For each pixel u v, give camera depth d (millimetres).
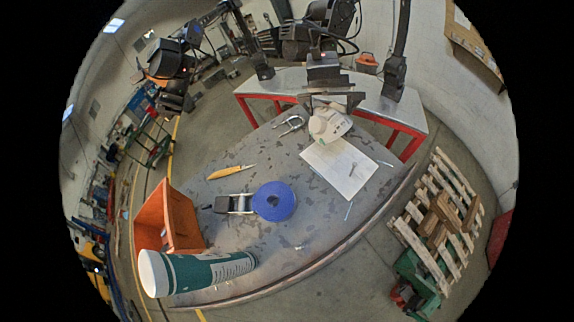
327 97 516
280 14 1766
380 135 1161
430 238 472
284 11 1779
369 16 902
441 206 447
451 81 565
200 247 253
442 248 394
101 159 3027
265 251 251
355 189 277
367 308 458
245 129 1661
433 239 434
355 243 774
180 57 145
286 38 157
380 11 702
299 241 250
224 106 2219
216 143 1678
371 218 205
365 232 791
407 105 403
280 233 267
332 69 127
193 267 100
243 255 217
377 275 592
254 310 609
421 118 355
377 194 257
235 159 407
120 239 1221
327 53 132
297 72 718
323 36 169
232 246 269
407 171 253
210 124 2012
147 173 2007
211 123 2019
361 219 241
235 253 207
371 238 755
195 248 233
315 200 288
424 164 875
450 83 596
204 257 133
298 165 344
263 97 700
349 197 272
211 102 2565
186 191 393
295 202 277
